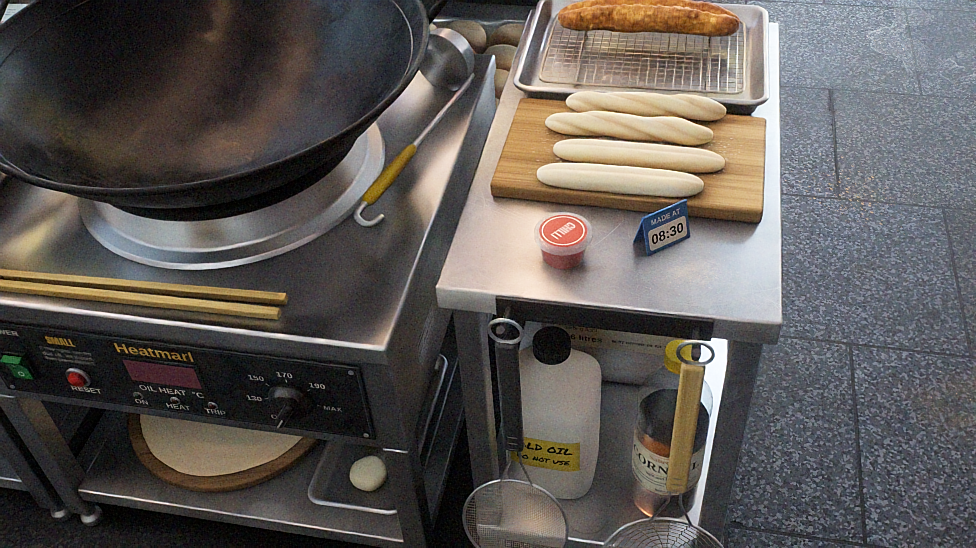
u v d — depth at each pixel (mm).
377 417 1143
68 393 1235
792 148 2103
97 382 1203
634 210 1068
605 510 1345
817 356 1684
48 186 971
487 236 1053
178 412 1215
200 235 1128
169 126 1276
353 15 1297
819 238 1896
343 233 1167
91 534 1503
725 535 1446
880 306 1760
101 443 1497
